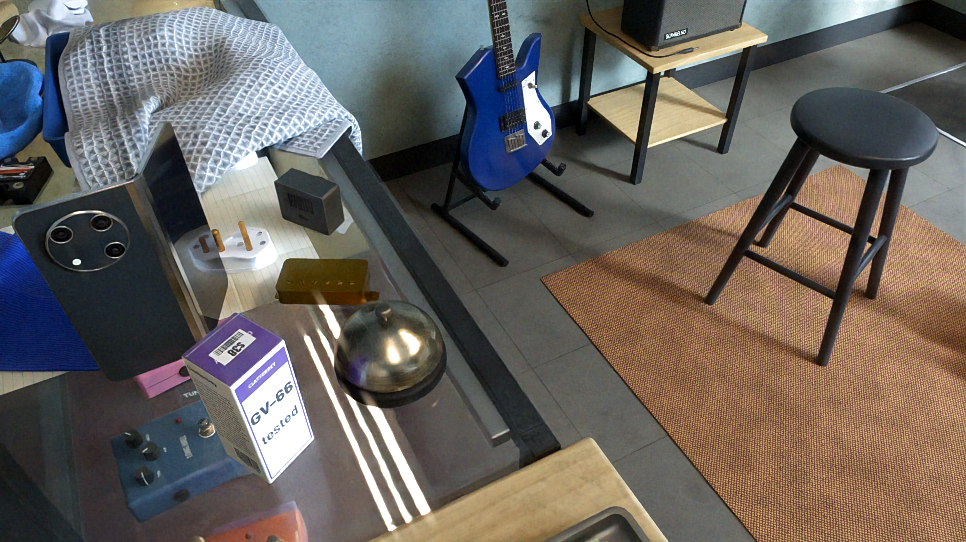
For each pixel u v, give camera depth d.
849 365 1.728
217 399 0.419
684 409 1.638
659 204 2.194
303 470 1.352
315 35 1.882
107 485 1.332
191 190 0.527
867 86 2.709
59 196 1.362
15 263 0.594
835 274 1.959
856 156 1.424
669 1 1.931
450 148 2.329
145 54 0.815
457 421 1.622
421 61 2.081
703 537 1.419
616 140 2.452
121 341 0.505
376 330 0.497
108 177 0.663
